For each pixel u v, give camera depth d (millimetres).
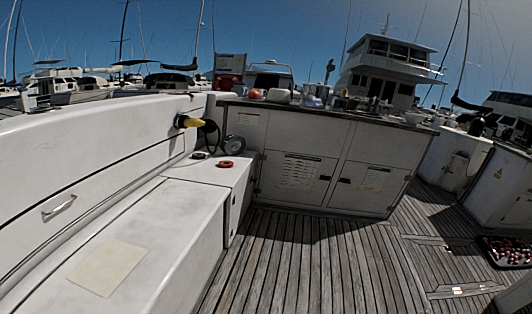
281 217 1363
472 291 719
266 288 829
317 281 880
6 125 283
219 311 693
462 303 659
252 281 862
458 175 1847
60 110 443
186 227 576
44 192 376
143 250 466
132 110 623
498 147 1290
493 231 1243
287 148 1260
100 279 356
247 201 1350
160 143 843
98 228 511
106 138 548
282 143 1249
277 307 734
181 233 549
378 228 1303
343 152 1213
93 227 510
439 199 1764
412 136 1083
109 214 577
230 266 937
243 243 1102
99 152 534
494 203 1249
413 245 1135
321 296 796
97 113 489
